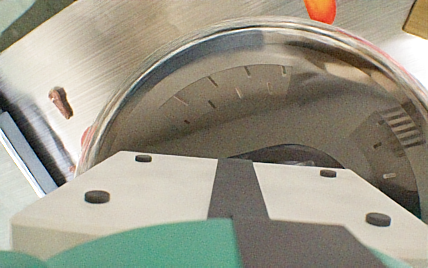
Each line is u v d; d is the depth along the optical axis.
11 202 0.694
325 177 0.137
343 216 0.094
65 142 0.686
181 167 0.136
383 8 0.473
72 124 0.665
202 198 0.101
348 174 0.145
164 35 0.557
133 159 0.142
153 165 0.135
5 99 0.677
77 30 0.584
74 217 0.079
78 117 0.655
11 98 0.673
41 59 0.622
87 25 0.577
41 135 0.693
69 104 0.648
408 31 0.470
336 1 0.483
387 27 0.482
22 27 1.125
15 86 0.659
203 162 0.147
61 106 0.640
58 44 0.603
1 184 0.679
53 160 0.712
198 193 0.105
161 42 0.562
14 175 0.659
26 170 0.657
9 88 0.664
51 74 0.630
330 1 0.450
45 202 0.086
